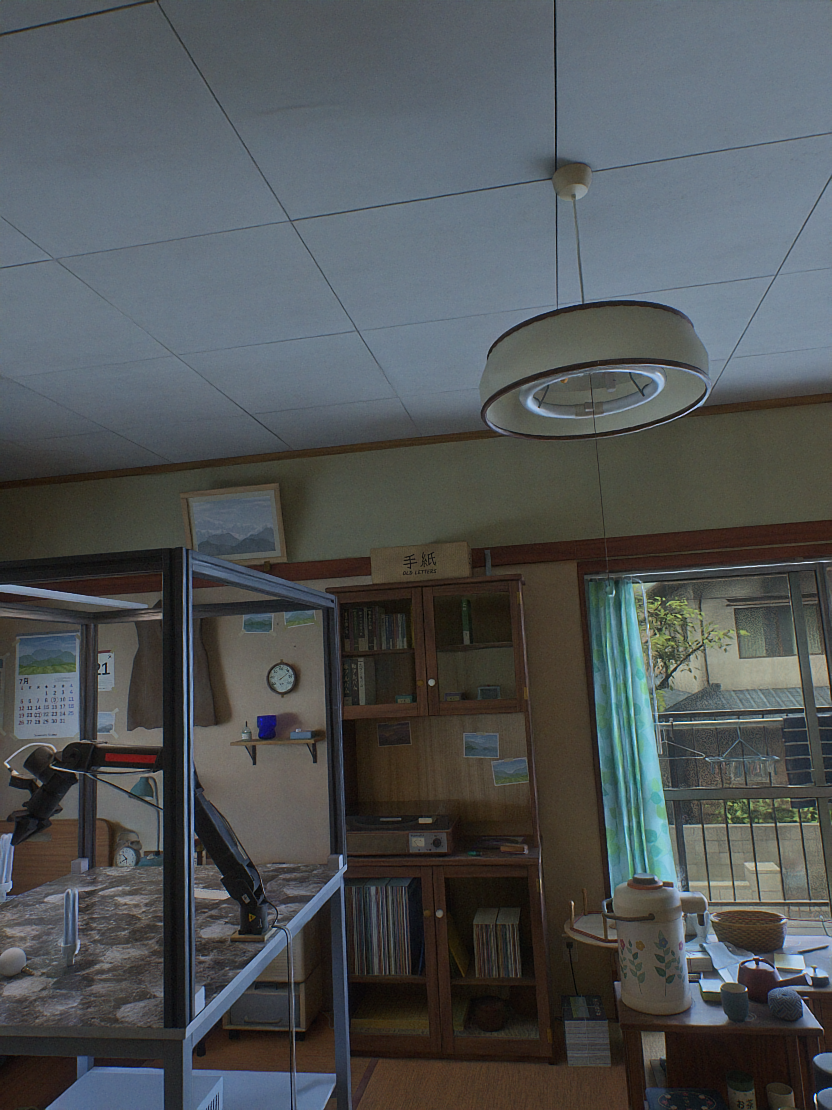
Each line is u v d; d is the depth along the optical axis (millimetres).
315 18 1226
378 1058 2782
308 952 3011
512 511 3356
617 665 3181
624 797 3176
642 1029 1963
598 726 3178
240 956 1601
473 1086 2562
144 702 3483
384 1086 2592
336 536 3490
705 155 1614
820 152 1624
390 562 3127
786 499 3152
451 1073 2652
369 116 1449
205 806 1758
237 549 3525
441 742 3236
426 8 1218
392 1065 2727
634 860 3070
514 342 1459
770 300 2298
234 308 2171
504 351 1478
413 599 3082
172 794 1350
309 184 1640
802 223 1892
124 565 1420
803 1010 1991
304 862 3309
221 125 1451
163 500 3677
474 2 1212
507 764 3173
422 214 1769
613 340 1357
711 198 1768
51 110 1390
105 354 2425
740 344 2615
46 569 1455
